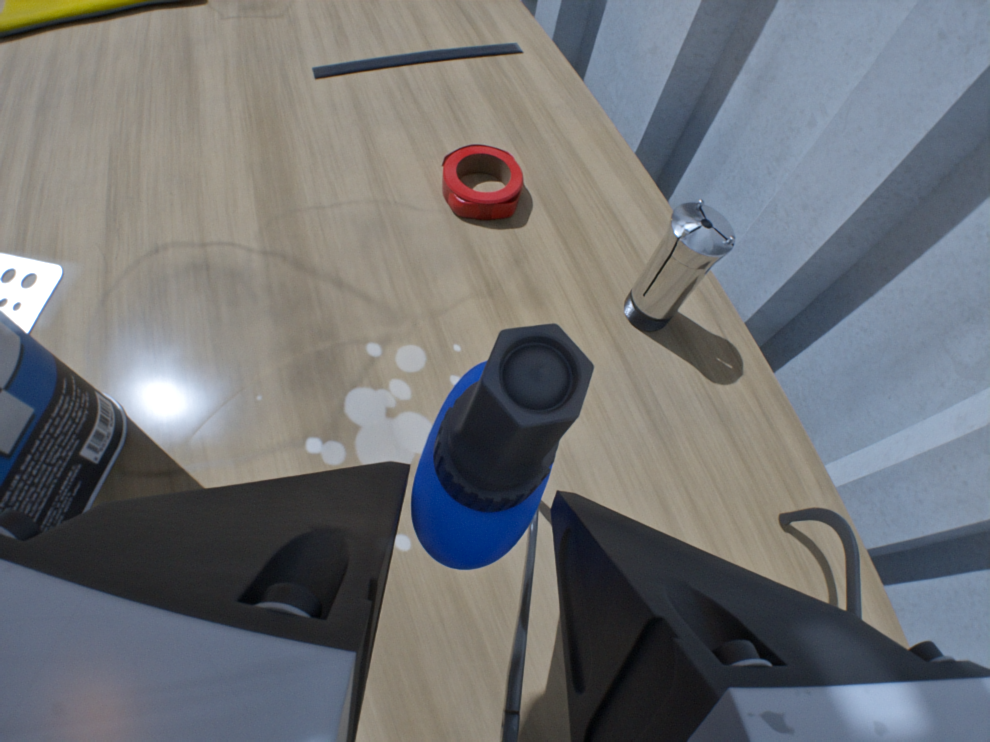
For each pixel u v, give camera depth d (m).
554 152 0.391
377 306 0.311
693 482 0.289
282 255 0.319
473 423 0.055
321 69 0.402
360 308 0.309
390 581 0.246
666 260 0.275
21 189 0.318
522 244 0.346
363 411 0.282
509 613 0.247
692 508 0.282
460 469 0.070
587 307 0.331
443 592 0.247
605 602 0.066
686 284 0.279
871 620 0.264
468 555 0.084
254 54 0.406
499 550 0.084
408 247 0.333
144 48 0.400
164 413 0.265
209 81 0.385
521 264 0.339
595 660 0.065
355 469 0.087
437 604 0.244
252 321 0.296
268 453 0.265
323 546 0.056
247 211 0.331
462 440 0.063
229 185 0.339
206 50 0.404
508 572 0.255
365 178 0.355
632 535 0.081
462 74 0.422
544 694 0.232
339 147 0.366
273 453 0.265
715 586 0.064
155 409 0.266
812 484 0.297
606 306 0.333
